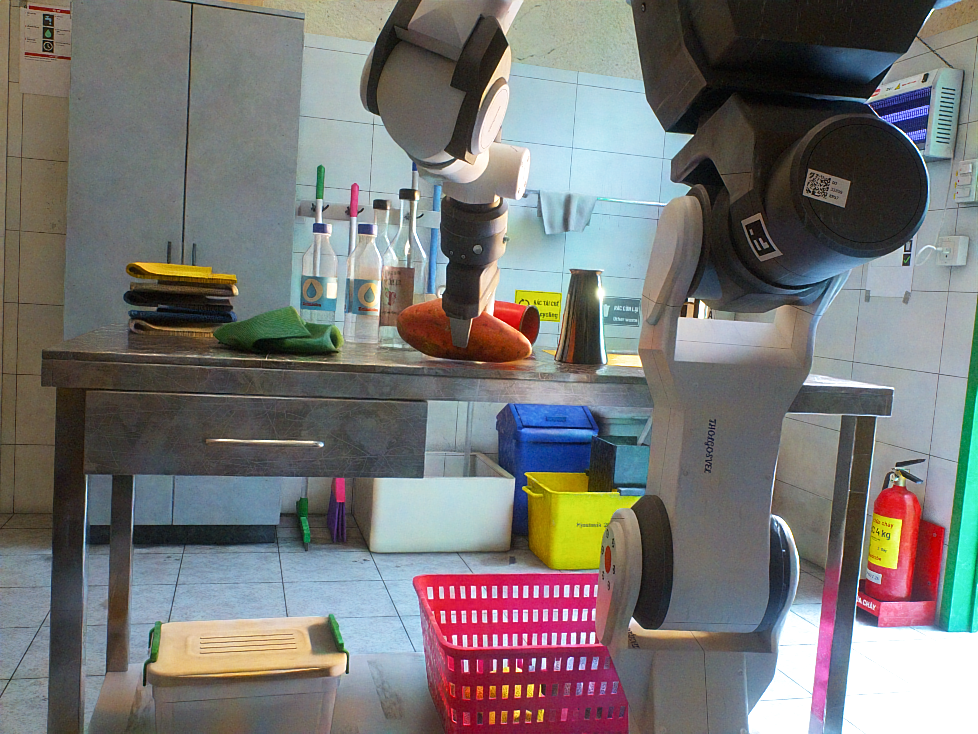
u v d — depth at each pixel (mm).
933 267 2765
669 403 944
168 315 1417
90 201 2734
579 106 3585
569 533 2961
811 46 764
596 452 3157
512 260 3579
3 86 3041
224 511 2936
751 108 760
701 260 834
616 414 3429
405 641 2292
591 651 1424
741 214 760
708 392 902
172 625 1505
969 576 2640
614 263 3694
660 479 969
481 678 1393
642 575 923
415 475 1191
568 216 3501
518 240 3577
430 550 3071
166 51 2745
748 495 920
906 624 2667
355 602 2546
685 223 834
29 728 1739
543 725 1441
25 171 3090
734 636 999
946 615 2650
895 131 684
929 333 2769
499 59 829
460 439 3600
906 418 2849
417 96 846
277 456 1141
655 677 950
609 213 3665
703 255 829
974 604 2642
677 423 923
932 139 2671
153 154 2766
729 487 917
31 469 3194
